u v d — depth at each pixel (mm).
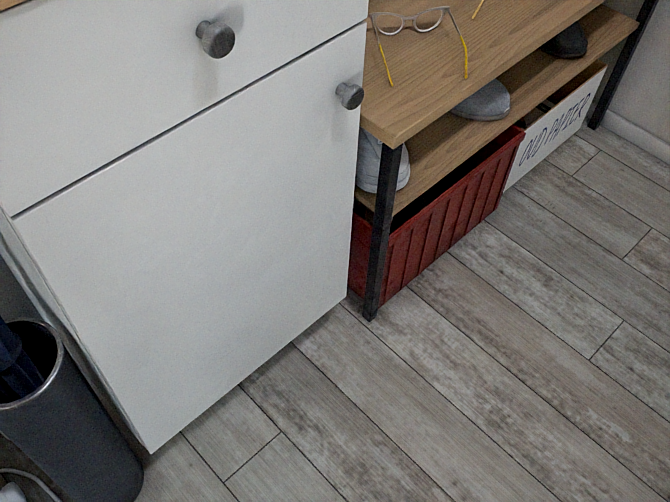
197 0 522
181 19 522
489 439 1133
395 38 1003
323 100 733
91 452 860
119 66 507
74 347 857
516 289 1326
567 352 1241
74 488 917
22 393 769
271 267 885
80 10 455
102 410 873
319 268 998
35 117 481
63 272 601
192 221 695
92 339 695
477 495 1075
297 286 981
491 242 1398
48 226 554
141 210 626
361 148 1023
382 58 972
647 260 1379
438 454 1115
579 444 1132
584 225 1434
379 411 1160
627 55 1441
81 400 790
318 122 753
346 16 671
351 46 709
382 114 896
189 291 774
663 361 1234
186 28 531
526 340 1255
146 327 755
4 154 481
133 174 589
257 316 945
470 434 1138
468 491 1078
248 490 1071
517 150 1309
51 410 736
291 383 1188
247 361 1016
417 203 1453
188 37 539
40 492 1061
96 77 498
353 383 1191
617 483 1092
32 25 436
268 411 1155
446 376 1204
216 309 847
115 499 1000
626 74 1515
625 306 1307
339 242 993
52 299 660
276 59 634
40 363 835
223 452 1108
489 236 1408
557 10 1060
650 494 1082
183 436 1124
